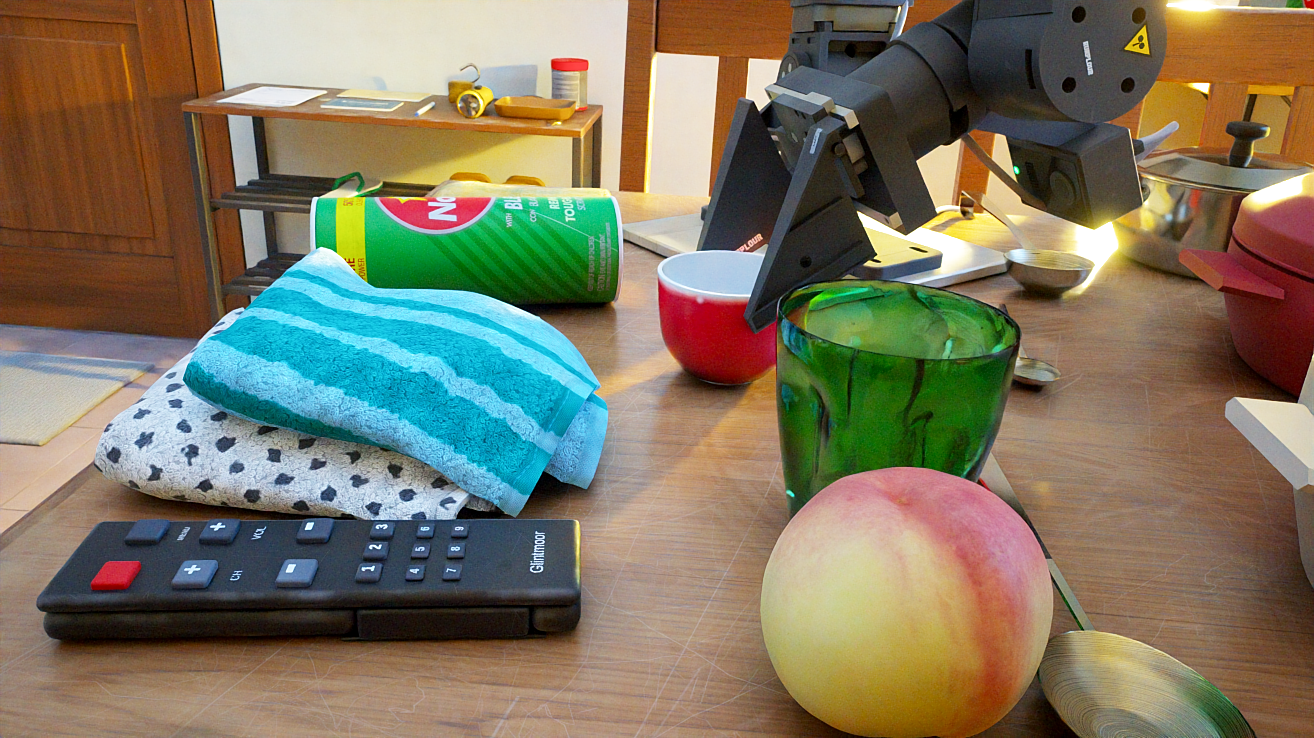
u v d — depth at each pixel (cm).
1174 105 211.7
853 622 28.2
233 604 33.3
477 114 197.0
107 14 223.1
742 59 115.9
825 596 28.6
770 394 54.3
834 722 30.0
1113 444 50.6
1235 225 61.0
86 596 33.0
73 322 252.3
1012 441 50.4
